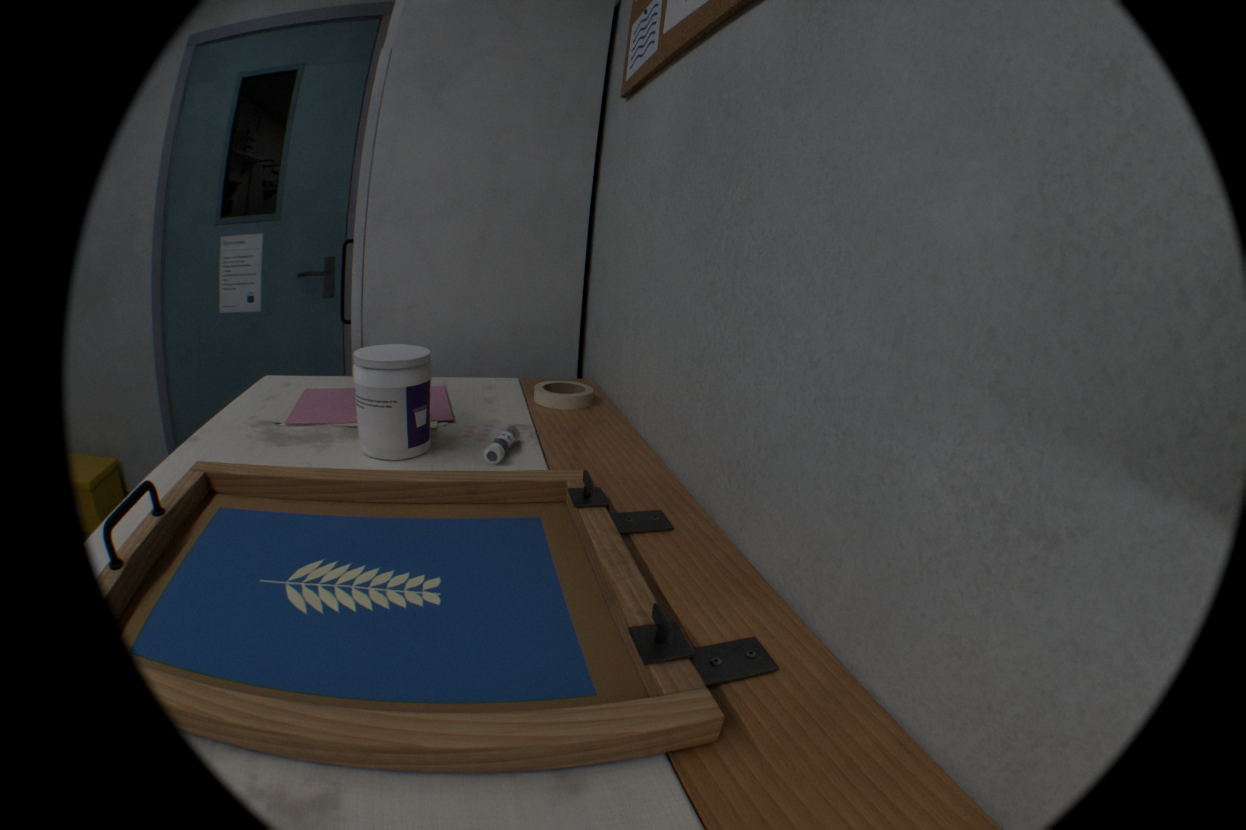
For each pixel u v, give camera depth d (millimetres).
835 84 400
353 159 1610
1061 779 163
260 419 730
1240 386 117
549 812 226
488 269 1211
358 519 504
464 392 1023
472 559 476
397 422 663
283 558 402
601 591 456
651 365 858
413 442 687
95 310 1266
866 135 371
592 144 1210
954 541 294
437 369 1229
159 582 293
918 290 333
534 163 1180
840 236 413
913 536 331
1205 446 136
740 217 577
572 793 243
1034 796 176
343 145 1578
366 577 412
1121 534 179
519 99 1125
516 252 1222
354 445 702
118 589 234
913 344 339
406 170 1086
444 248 1165
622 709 285
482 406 951
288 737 197
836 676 363
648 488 694
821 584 427
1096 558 192
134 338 1394
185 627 262
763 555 522
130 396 1430
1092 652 179
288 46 1364
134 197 1248
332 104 1515
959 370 299
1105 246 192
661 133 825
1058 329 227
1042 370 238
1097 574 189
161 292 1410
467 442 777
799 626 430
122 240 1268
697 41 680
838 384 420
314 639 315
